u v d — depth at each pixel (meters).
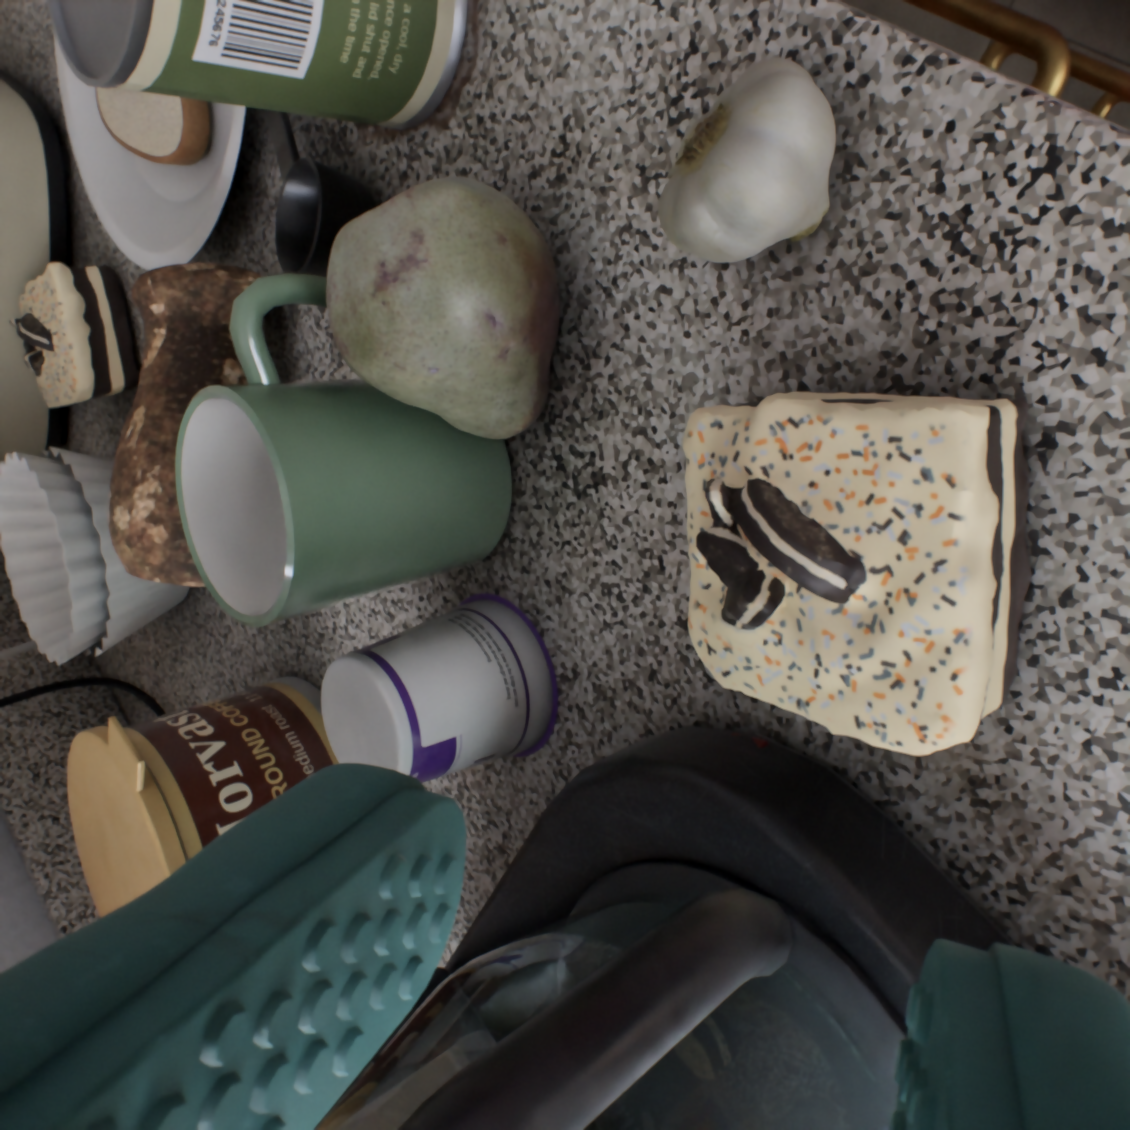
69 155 0.601
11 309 0.616
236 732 0.452
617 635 0.331
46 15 0.585
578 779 0.295
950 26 1.058
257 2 0.278
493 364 0.290
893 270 0.237
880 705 0.215
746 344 0.271
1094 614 0.218
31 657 0.738
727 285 0.272
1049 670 0.228
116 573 0.533
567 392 0.326
